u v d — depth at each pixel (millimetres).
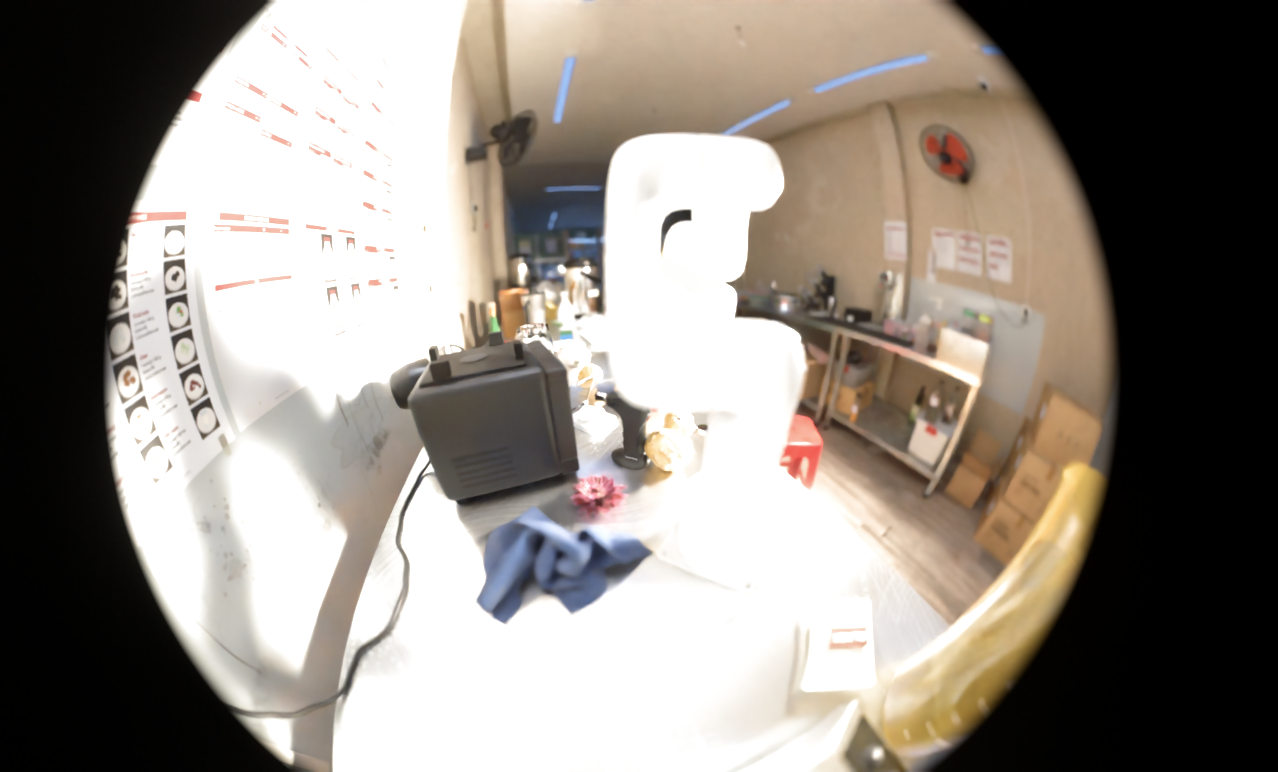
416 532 326
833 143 1636
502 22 692
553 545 275
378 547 283
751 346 200
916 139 814
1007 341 608
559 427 420
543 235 5650
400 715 81
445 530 340
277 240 201
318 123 190
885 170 1199
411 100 476
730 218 304
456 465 362
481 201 2055
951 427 893
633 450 475
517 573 254
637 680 164
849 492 1183
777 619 199
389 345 629
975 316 670
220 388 114
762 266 3260
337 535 292
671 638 205
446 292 868
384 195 537
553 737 104
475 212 1722
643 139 206
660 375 211
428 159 599
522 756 80
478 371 364
